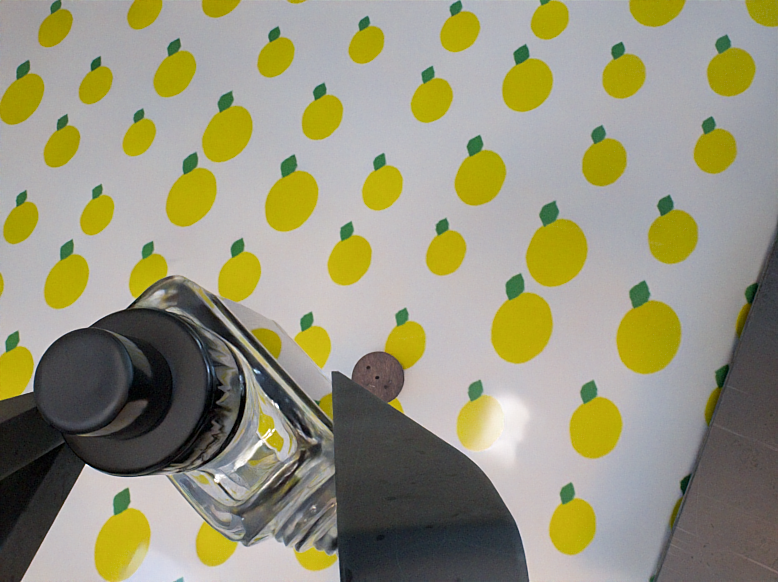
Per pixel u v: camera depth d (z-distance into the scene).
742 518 0.389
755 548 0.384
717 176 0.489
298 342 0.511
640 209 0.492
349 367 0.499
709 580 0.384
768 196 0.479
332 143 0.549
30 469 0.123
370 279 0.514
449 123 0.536
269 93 0.571
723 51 0.512
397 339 0.498
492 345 0.486
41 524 0.121
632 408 0.459
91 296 0.550
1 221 0.584
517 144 0.521
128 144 0.582
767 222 0.475
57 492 0.126
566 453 0.459
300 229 0.534
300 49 0.577
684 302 0.471
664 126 0.505
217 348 0.124
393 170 0.533
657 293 0.475
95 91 0.602
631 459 0.451
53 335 0.547
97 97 0.600
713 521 0.391
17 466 0.114
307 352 0.507
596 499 0.448
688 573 0.387
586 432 0.460
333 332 0.508
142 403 0.106
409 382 0.489
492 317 0.491
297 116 0.561
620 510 0.444
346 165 0.542
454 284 0.502
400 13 0.569
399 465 0.089
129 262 0.552
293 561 0.471
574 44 0.535
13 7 0.645
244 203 0.548
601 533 0.442
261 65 0.579
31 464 0.124
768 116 0.494
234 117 0.571
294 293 0.521
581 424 0.462
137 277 0.548
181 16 0.607
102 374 0.102
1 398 0.541
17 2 0.646
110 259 0.556
